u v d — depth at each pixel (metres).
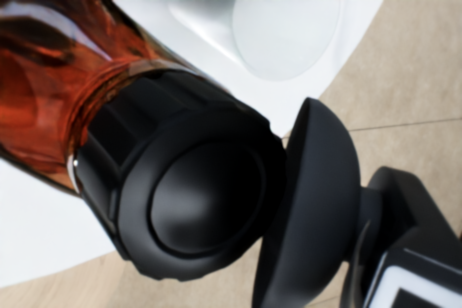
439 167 1.815
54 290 0.633
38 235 0.304
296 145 0.108
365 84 1.458
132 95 0.081
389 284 0.063
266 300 0.079
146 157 0.072
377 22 1.391
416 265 0.061
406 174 0.089
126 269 1.261
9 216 0.290
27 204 0.293
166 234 0.079
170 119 0.072
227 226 0.083
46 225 0.304
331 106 1.420
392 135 1.608
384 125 1.570
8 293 0.602
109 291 0.679
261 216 0.088
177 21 0.299
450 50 1.600
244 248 0.089
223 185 0.079
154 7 0.288
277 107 0.363
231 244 0.086
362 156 1.570
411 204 0.076
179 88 0.081
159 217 0.077
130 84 0.084
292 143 0.109
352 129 1.500
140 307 1.332
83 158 0.082
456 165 1.868
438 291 0.060
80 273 0.643
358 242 0.078
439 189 1.869
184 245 0.081
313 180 0.075
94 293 0.665
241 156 0.081
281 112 0.367
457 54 1.626
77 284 0.646
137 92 0.081
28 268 0.308
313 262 0.076
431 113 1.671
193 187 0.076
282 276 0.075
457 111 1.743
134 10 0.283
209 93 0.079
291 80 0.360
